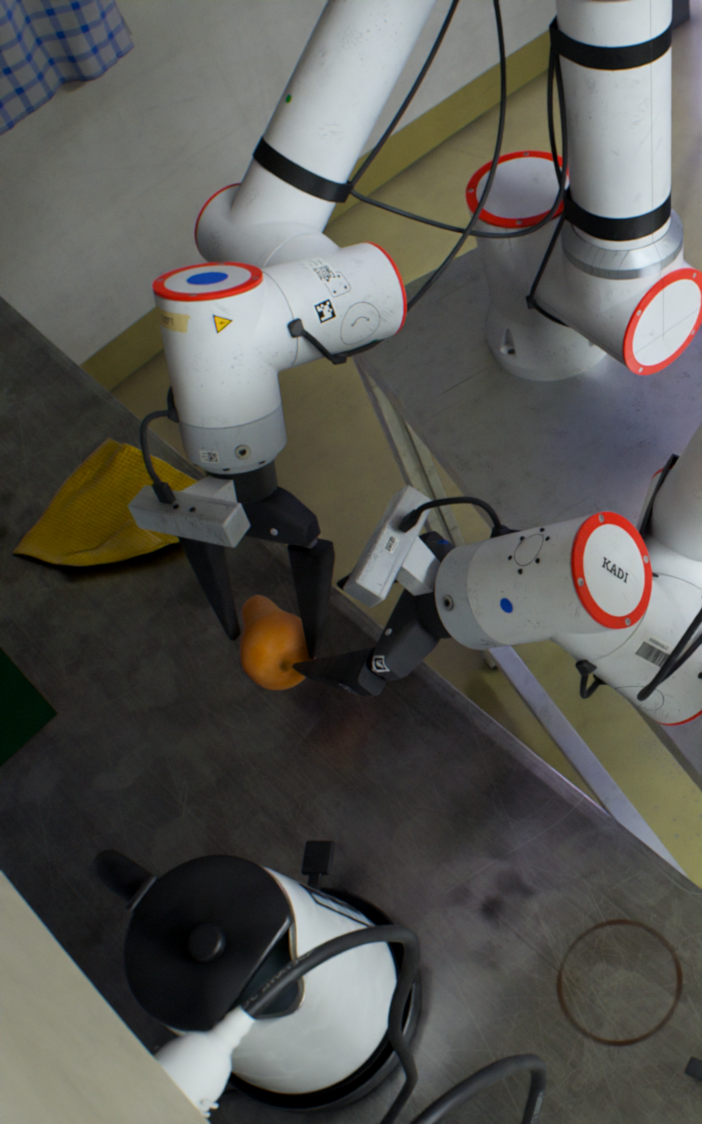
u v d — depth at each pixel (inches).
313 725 40.20
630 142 35.70
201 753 39.76
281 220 34.28
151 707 40.75
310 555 34.76
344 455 91.64
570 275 41.01
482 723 40.06
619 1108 33.43
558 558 28.56
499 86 113.55
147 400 95.67
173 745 39.94
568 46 33.30
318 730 40.10
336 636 42.03
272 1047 28.89
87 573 43.87
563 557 28.46
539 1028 34.70
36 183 79.96
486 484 46.39
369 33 32.40
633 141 35.70
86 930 36.52
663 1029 34.59
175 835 38.20
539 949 35.96
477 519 87.94
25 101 72.66
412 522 30.82
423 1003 35.17
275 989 18.52
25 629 42.63
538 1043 34.47
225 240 34.49
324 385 95.61
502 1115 33.40
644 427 47.61
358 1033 31.85
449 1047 34.46
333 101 33.04
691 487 30.51
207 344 30.35
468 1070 34.10
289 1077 30.96
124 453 46.11
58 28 71.71
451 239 104.26
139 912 28.16
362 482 90.17
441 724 40.08
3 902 15.60
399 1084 33.91
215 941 26.86
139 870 29.48
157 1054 17.60
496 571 29.89
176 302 29.64
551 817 38.22
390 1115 30.65
